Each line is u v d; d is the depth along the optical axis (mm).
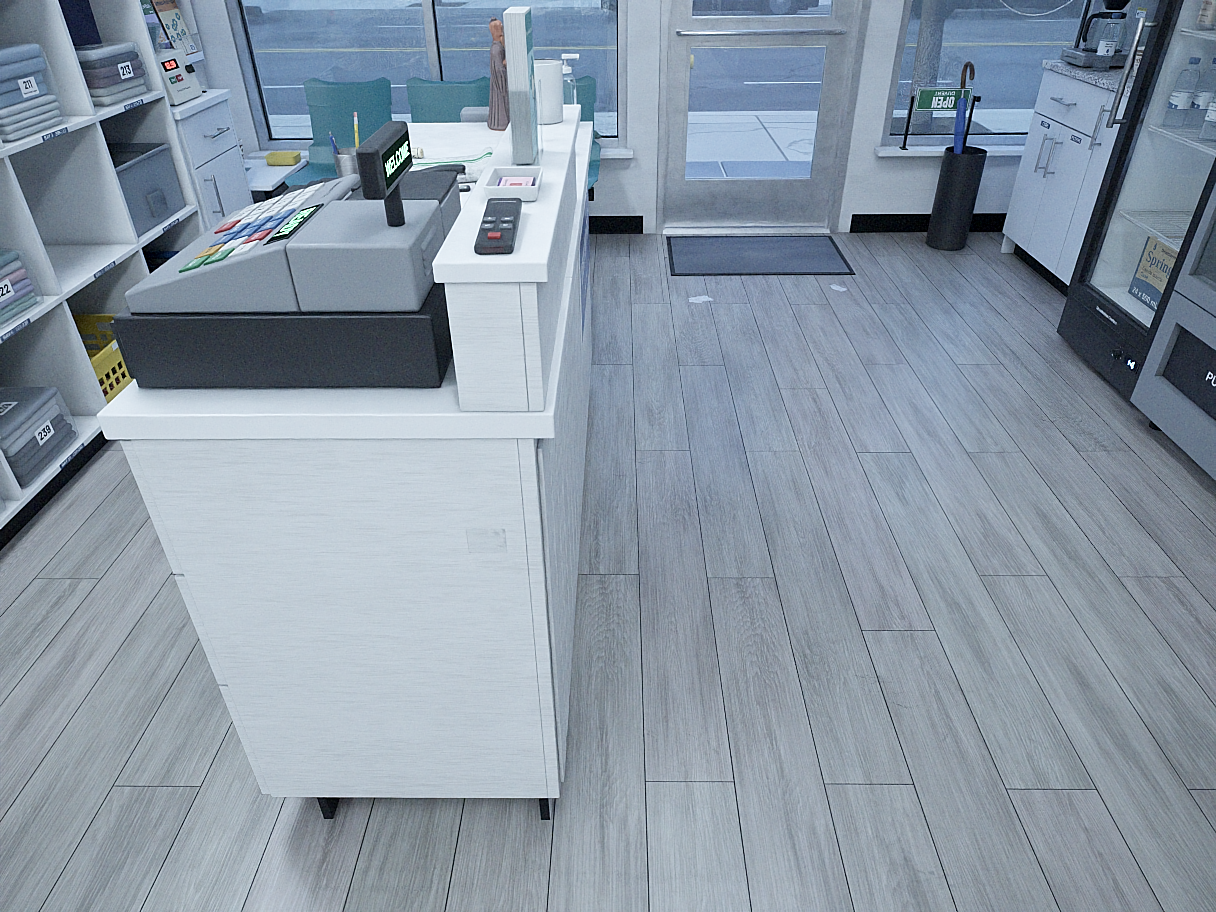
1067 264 3534
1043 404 2877
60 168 2691
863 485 2475
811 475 2522
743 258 4132
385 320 1029
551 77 1508
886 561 2181
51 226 2799
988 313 3544
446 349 1119
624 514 2365
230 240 1107
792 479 2505
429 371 1068
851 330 3410
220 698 1815
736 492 2451
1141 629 1964
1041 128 3750
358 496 1114
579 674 1863
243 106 4157
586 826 1550
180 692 1830
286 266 1003
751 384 3021
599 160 4038
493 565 1180
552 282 1163
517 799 1599
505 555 1170
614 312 3591
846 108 4140
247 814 1577
